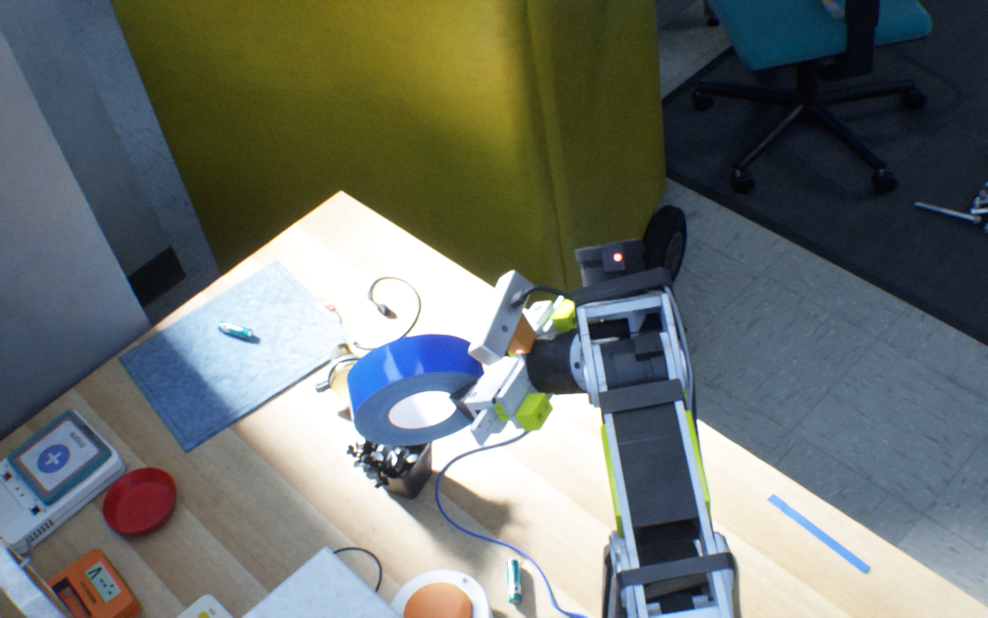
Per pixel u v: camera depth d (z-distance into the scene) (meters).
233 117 2.069
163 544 1.393
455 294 1.602
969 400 2.259
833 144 2.824
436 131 1.837
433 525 1.356
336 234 1.722
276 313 1.624
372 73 1.813
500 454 1.410
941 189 2.665
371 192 2.028
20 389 1.543
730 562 0.842
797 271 2.562
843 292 2.501
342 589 0.666
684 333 0.987
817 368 2.375
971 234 2.556
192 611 1.288
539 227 1.893
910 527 2.094
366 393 1.147
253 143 2.095
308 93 1.922
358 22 1.748
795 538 1.269
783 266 2.579
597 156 2.105
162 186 3.118
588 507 1.340
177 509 1.426
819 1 2.504
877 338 2.402
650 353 0.952
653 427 0.928
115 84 3.503
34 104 1.367
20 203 1.416
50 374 1.568
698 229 2.697
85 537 1.417
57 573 1.386
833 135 2.847
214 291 1.680
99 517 1.435
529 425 1.089
